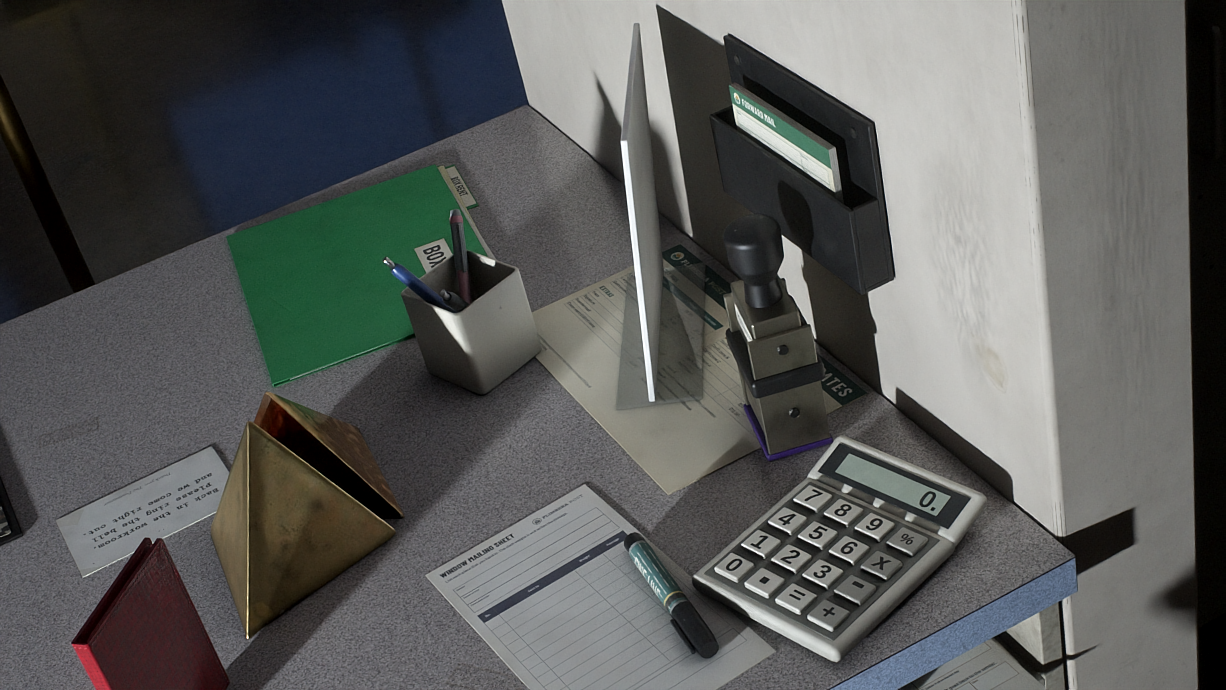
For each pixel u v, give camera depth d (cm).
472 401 147.4
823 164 123.4
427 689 121.0
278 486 130.7
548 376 148.0
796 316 126.5
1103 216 107.7
